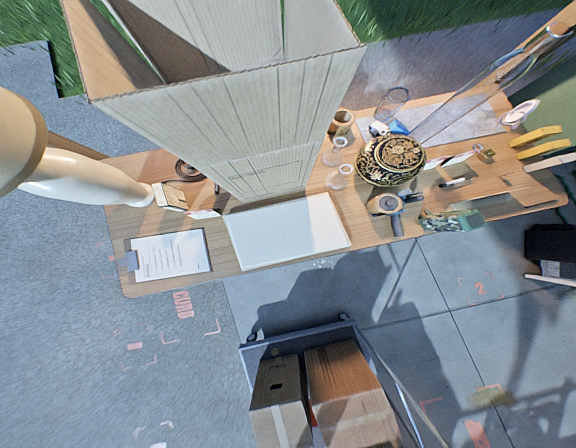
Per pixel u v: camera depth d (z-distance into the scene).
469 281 1.168
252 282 1.168
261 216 0.452
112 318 1.138
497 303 1.148
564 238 1.032
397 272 1.177
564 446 1.034
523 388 1.078
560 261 1.029
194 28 0.199
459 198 0.490
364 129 0.516
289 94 0.134
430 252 1.195
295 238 0.444
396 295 1.156
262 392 0.749
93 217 1.233
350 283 1.167
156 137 0.149
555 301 1.150
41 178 0.270
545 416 1.056
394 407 0.777
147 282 0.459
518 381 1.083
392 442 0.831
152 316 1.140
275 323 1.132
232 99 0.126
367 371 0.737
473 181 0.497
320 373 0.780
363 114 0.527
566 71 0.506
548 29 0.220
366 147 0.419
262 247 0.441
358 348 0.880
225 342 1.117
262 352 0.954
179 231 0.475
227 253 0.469
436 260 1.188
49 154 0.275
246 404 1.068
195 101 0.120
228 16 0.196
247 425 1.052
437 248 1.199
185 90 0.110
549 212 1.234
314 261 1.188
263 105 0.139
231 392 1.077
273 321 1.134
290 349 0.956
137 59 0.197
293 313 1.141
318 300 1.152
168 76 0.239
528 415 1.057
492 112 0.524
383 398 0.648
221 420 1.056
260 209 0.455
